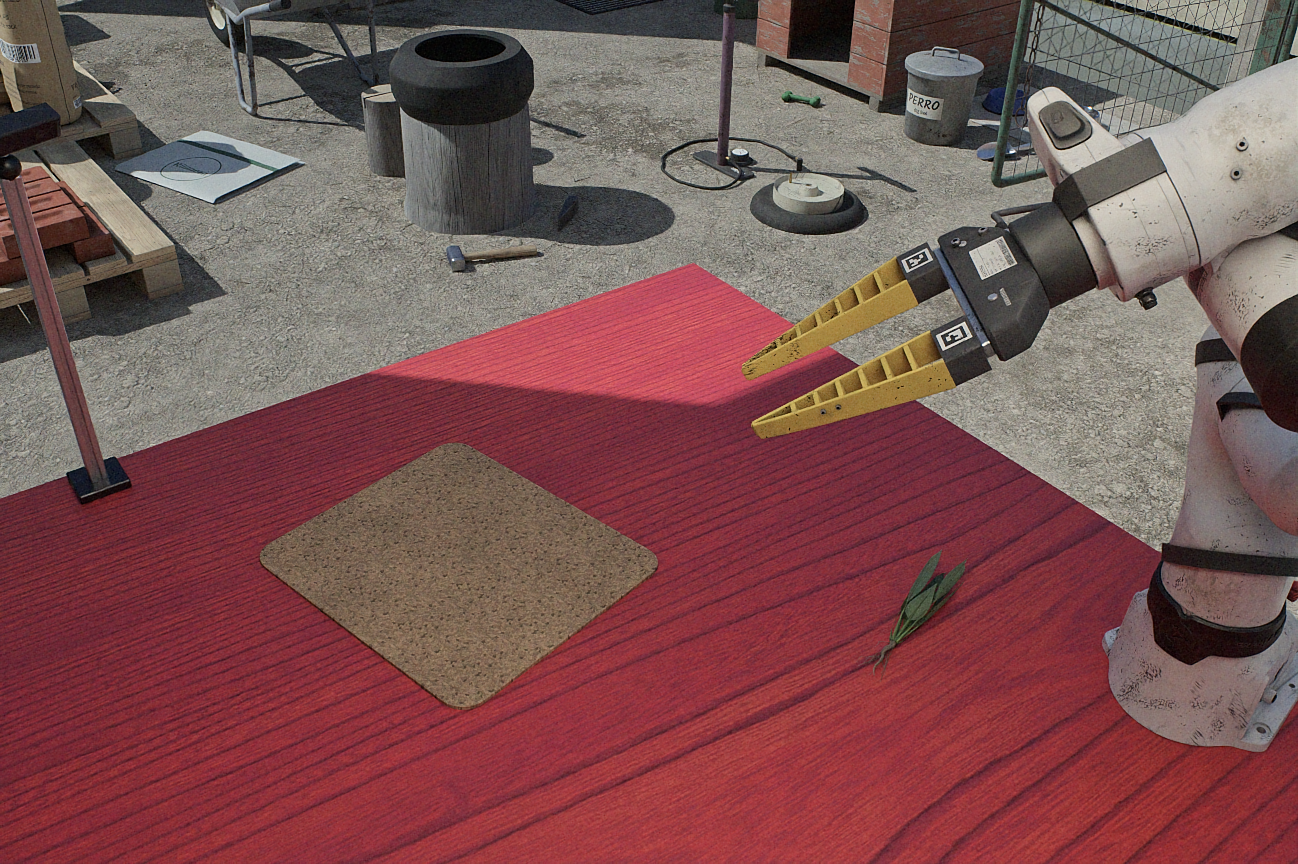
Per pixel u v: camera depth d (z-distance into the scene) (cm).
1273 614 109.3
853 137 446.5
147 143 433.8
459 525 140.7
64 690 119.5
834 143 441.5
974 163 429.0
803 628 128.5
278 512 142.7
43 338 323.9
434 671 122.1
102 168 415.5
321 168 416.9
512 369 168.7
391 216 386.8
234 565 135.0
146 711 117.6
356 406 160.8
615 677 122.5
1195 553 107.7
